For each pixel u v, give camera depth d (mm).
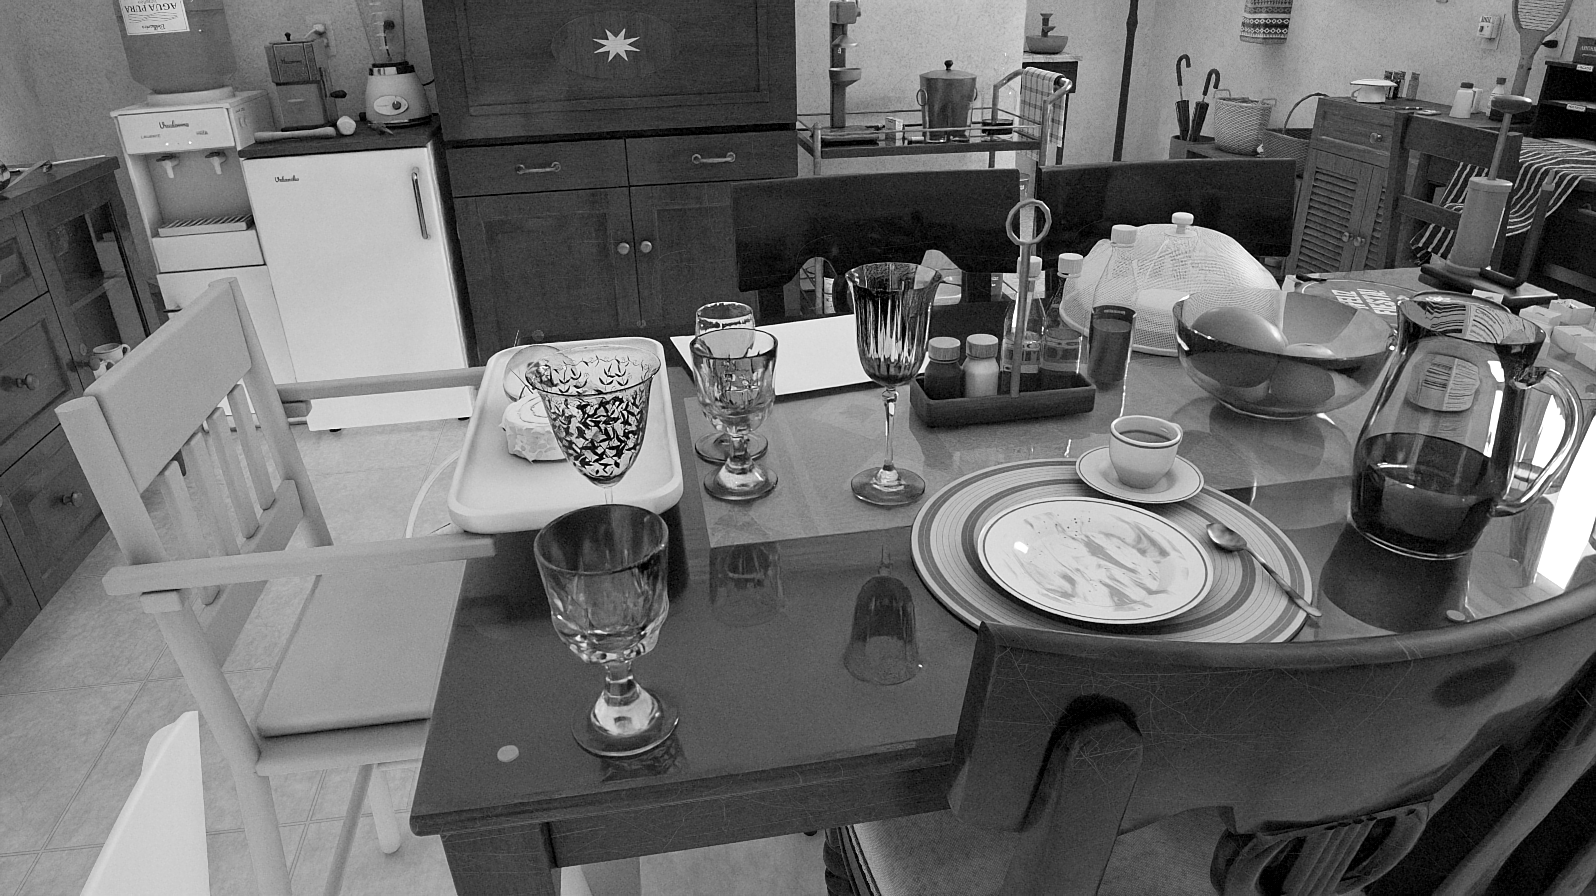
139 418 784
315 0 2712
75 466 2017
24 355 1869
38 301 1929
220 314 962
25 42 2612
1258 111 4091
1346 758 497
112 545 2279
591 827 670
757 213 1459
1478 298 1093
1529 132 2895
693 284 2828
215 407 934
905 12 3022
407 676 958
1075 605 733
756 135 2670
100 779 1594
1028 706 479
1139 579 778
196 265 2633
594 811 612
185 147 2497
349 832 1213
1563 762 576
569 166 2618
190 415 877
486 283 2717
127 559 766
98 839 1477
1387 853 582
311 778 1602
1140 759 474
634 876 1084
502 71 2481
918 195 1525
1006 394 1061
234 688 1809
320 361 2663
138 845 372
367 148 2443
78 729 1704
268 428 1072
